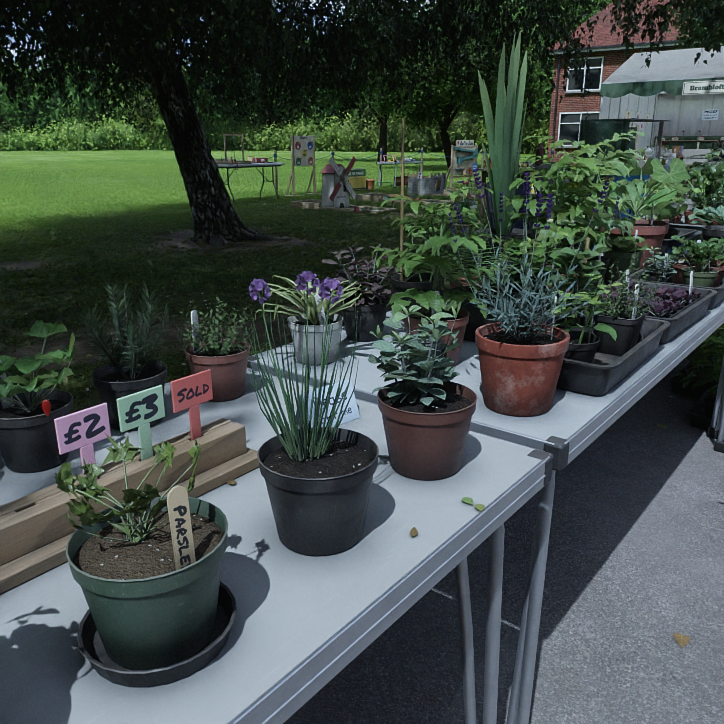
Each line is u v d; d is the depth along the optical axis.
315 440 0.732
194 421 0.878
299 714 1.396
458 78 6.286
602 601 1.732
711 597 1.745
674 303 1.588
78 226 9.557
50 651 0.593
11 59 3.850
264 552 0.735
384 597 0.662
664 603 1.724
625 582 1.806
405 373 0.876
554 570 1.858
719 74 11.012
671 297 1.636
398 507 0.823
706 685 1.464
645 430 2.749
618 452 2.557
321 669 0.598
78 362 3.641
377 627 0.662
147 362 1.105
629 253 1.993
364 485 0.715
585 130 7.244
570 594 1.760
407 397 0.896
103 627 0.552
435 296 1.224
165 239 8.227
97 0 5.223
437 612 1.696
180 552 0.545
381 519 0.797
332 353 1.351
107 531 0.606
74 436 0.747
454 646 1.581
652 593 1.762
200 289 5.425
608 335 1.373
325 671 0.602
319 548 0.720
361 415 1.100
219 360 1.121
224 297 5.141
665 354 1.402
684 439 2.664
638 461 2.484
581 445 1.052
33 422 0.881
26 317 4.587
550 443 0.994
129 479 0.788
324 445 0.758
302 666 0.575
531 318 1.053
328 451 0.762
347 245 7.667
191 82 8.781
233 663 0.579
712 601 1.730
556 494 2.257
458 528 0.778
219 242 7.736
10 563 0.690
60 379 0.882
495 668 1.039
